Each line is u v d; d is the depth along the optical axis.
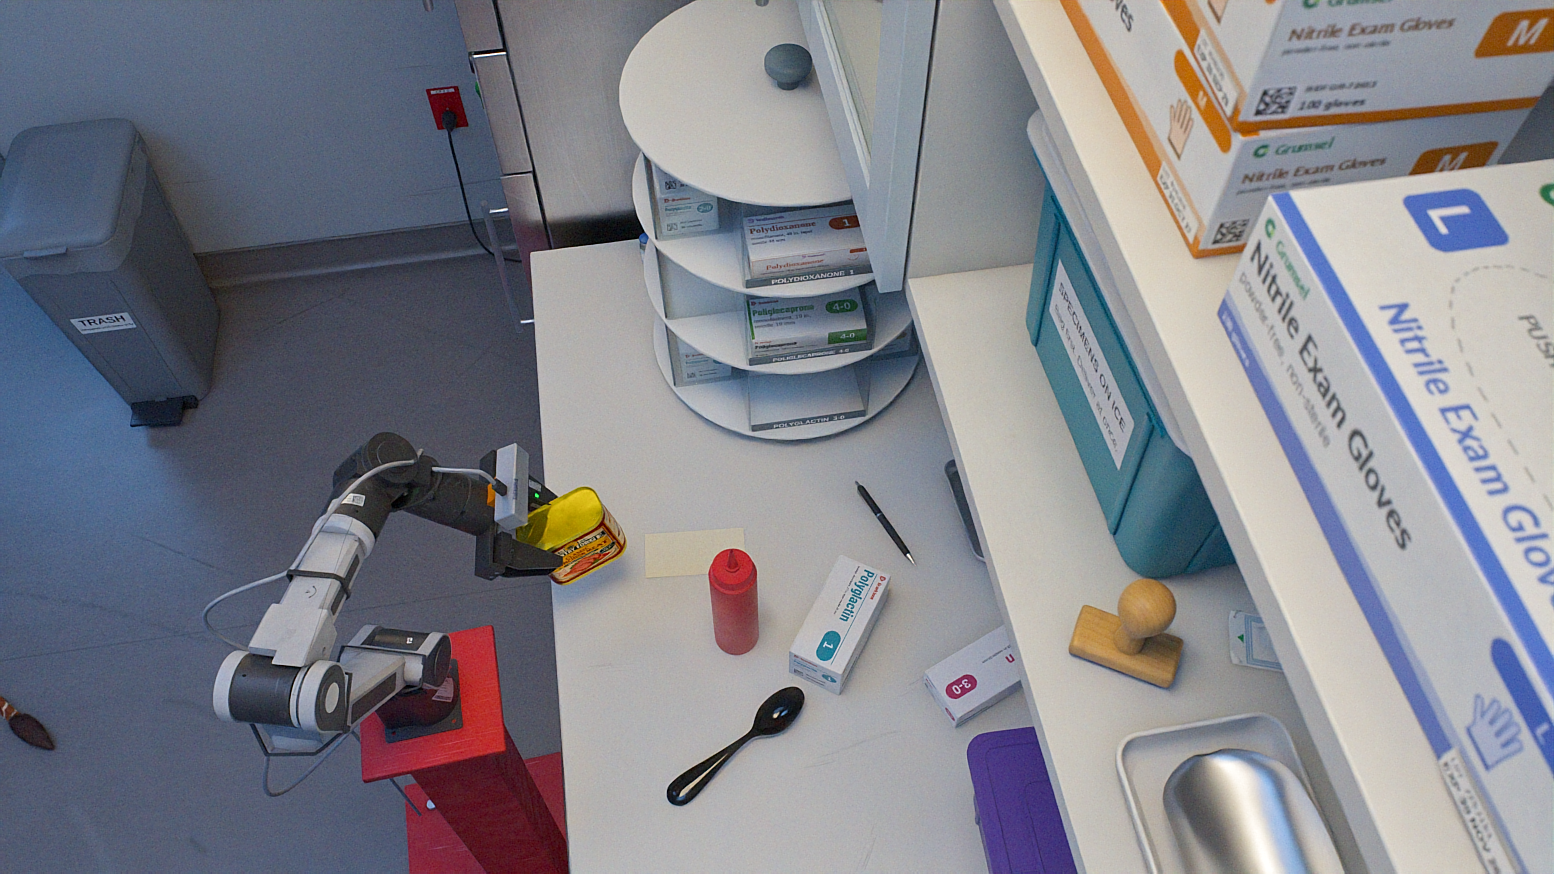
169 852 2.186
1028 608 0.740
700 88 1.322
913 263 0.884
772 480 1.562
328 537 1.131
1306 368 0.429
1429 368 0.392
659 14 1.535
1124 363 0.683
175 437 2.718
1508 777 0.348
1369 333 0.401
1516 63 0.443
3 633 2.441
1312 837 0.627
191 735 2.314
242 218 2.839
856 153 0.922
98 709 2.346
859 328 1.443
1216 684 0.710
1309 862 0.627
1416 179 0.442
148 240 2.509
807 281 1.345
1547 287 0.412
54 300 2.422
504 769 1.580
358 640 1.303
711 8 1.403
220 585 2.501
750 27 1.382
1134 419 0.685
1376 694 0.399
